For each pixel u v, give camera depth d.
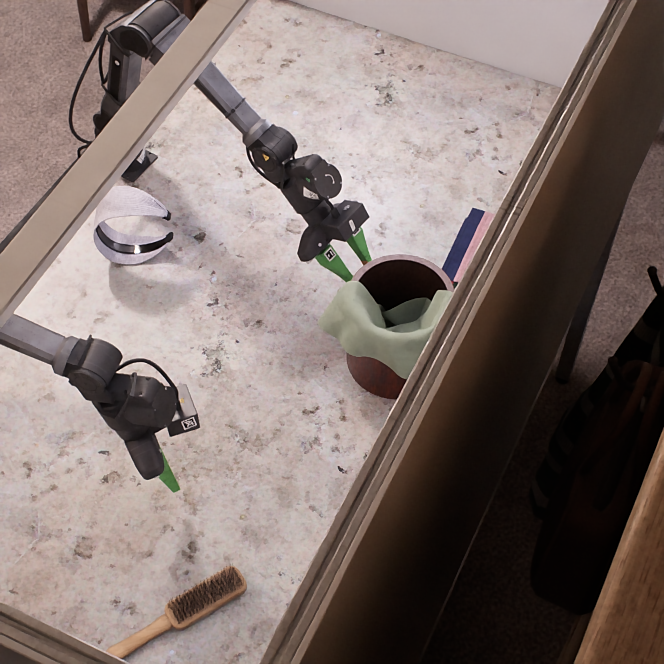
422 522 1.178
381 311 2.024
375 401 1.991
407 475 0.970
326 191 1.950
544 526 1.168
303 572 1.817
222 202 2.240
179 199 2.244
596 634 0.687
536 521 2.877
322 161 1.948
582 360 3.144
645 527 0.724
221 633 1.762
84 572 1.816
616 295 3.266
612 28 1.197
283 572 1.817
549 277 1.451
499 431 1.596
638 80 1.562
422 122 2.362
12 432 1.954
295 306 2.103
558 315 1.792
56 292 2.118
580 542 1.089
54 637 0.836
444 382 0.970
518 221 1.054
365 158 2.306
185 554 1.833
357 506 0.898
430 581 1.473
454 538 1.561
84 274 2.141
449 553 1.573
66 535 1.850
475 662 2.679
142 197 2.073
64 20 3.890
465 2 2.360
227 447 1.940
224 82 1.949
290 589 1.801
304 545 1.842
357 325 1.868
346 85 2.420
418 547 1.224
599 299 3.258
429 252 2.174
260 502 1.884
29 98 3.686
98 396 1.635
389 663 1.375
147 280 2.134
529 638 2.712
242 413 1.977
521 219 1.055
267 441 1.947
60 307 2.099
